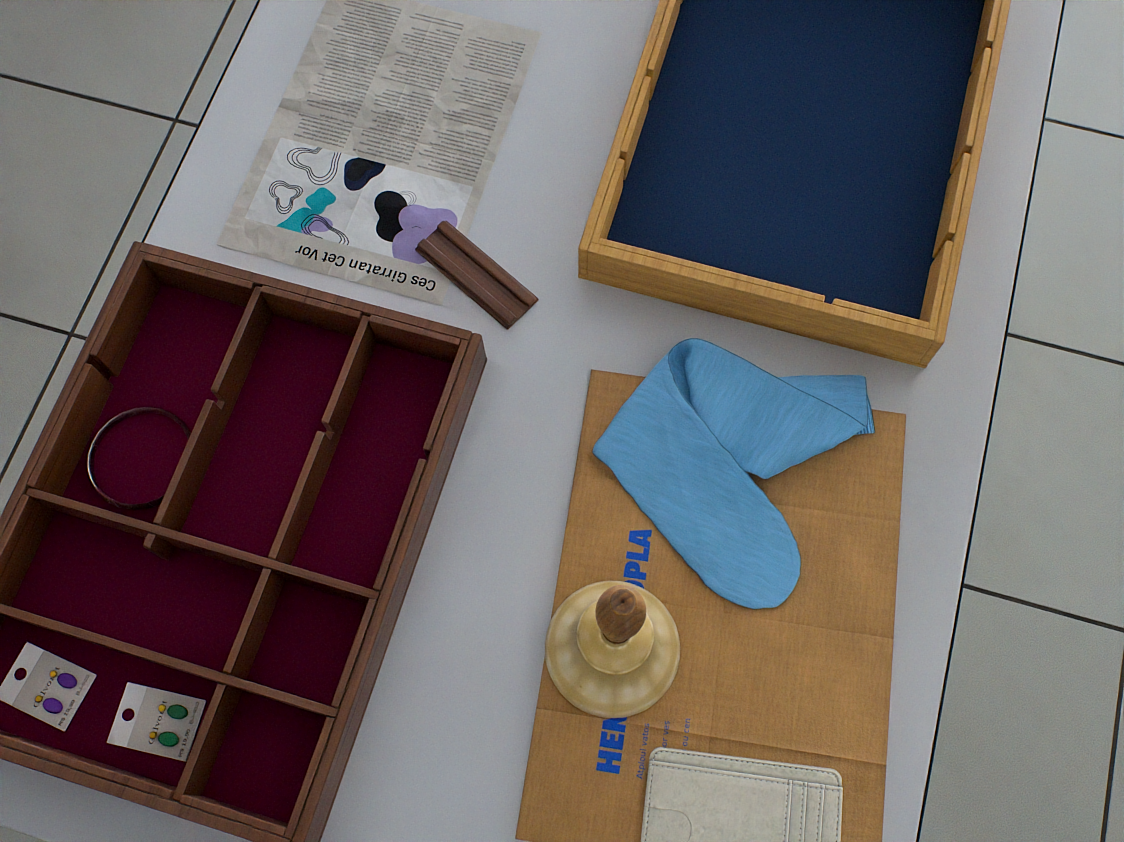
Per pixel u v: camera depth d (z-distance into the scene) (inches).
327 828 25.48
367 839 25.40
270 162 31.62
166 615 26.96
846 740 25.94
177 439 28.53
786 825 25.08
